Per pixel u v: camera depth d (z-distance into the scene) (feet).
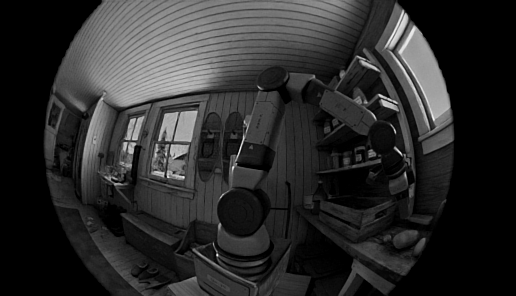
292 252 3.022
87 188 2.676
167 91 4.640
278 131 1.070
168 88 4.456
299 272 2.019
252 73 3.862
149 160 4.445
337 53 2.444
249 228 0.757
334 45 2.226
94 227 1.448
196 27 2.112
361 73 1.615
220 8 1.665
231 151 4.178
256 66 3.551
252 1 1.501
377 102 1.191
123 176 3.892
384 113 1.365
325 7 1.244
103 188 2.767
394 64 0.871
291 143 4.062
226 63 3.459
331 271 1.288
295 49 2.734
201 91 4.835
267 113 0.998
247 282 0.466
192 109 5.023
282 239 1.126
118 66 2.453
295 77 0.969
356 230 0.875
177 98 5.031
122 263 1.093
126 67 2.692
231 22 2.085
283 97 1.137
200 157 4.074
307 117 4.259
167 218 3.680
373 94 1.849
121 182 3.466
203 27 2.149
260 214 0.768
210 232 3.398
